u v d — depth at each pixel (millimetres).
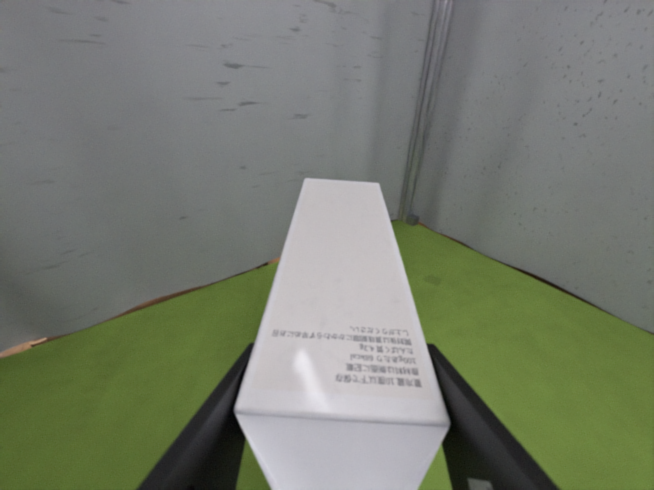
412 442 74
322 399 79
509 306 464
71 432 284
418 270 559
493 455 57
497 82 498
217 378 342
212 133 396
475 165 582
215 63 359
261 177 483
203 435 60
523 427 293
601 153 411
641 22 337
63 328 396
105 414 301
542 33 421
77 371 348
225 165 429
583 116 410
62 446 273
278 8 376
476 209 610
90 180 348
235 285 511
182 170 395
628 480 251
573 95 410
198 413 64
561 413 306
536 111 454
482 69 509
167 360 365
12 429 285
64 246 354
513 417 302
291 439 73
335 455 72
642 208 387
